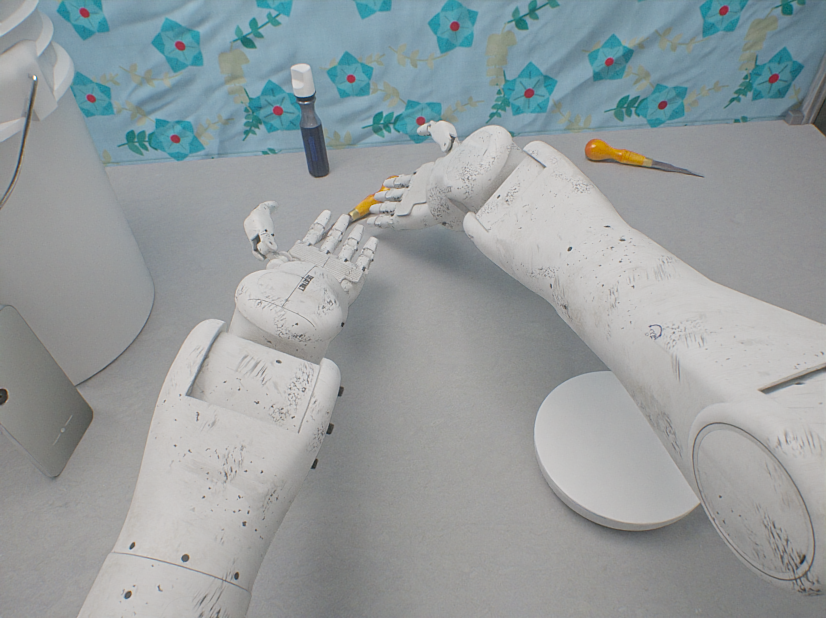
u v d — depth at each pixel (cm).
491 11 80.2
